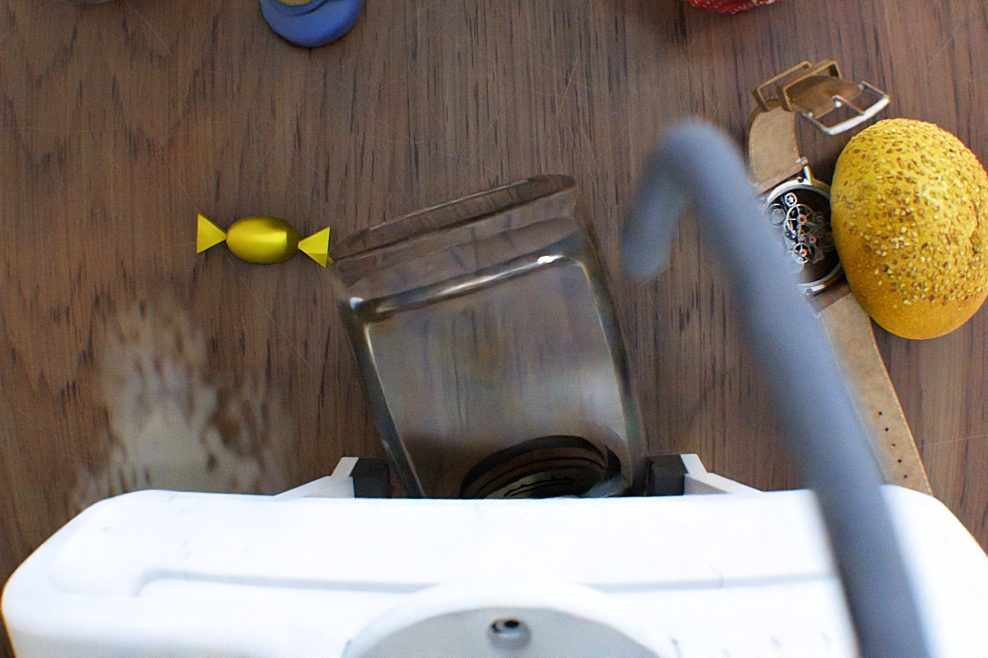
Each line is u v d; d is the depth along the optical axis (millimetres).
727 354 257
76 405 260
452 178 252
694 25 246
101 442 261
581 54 247
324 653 112
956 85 246
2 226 254
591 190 252
